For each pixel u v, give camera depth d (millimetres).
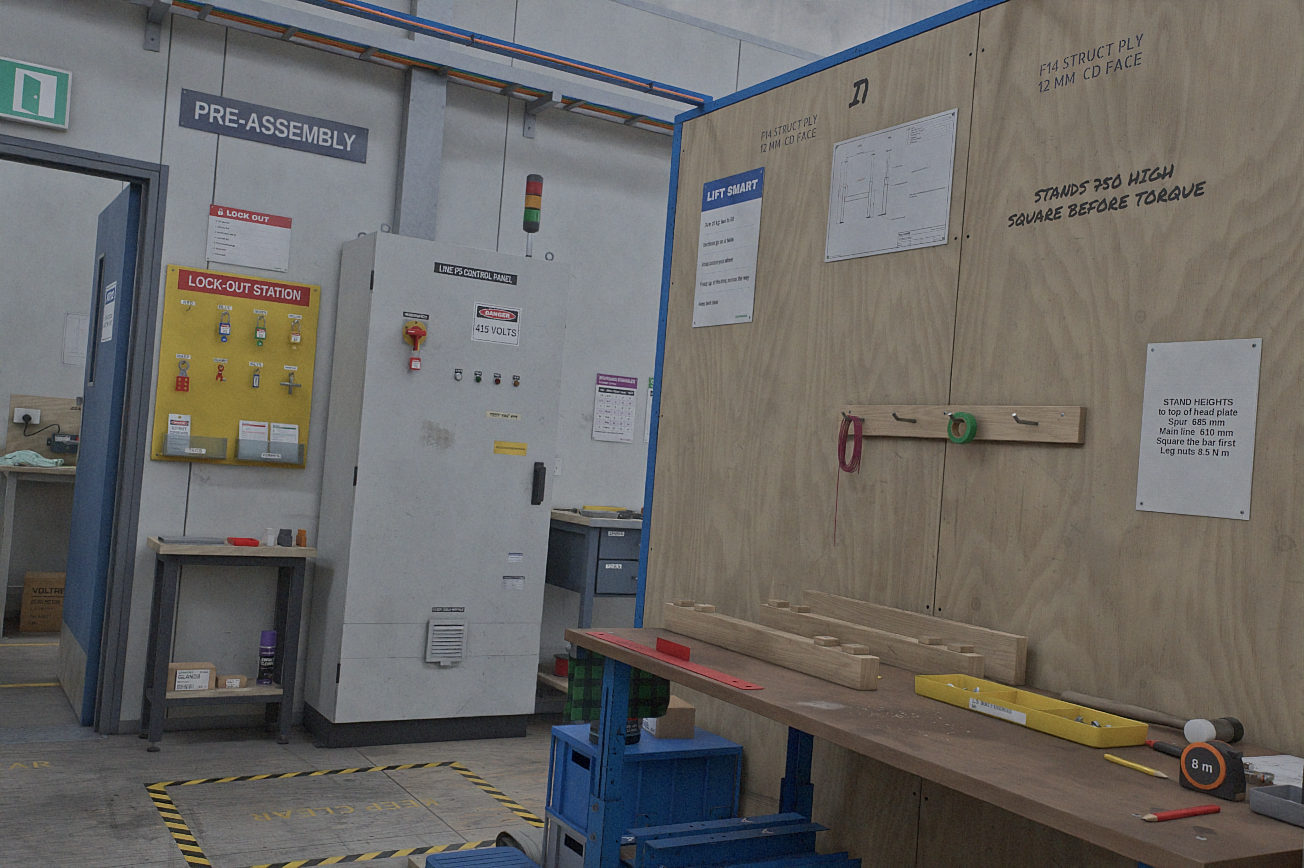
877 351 2812
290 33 4539
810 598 2858
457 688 4622
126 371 4521
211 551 4270
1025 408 2396
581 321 5344
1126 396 2221
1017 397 2440
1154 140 2215
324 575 4636
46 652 5807
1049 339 2383
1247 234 2044
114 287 4670
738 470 3255
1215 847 1351
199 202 4518
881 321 2809
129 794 3731
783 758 2993
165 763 4090
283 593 4618
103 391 4714
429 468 4542
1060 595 2312
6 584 6043
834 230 2979
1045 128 2436
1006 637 2341
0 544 6521
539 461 4775
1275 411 1977
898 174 2795
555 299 4794
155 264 4442
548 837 3378
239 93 4582
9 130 4201
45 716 4602
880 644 2462
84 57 4314
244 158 4596
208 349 4533
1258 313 2016
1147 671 2140
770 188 3231
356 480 4400
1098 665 2227
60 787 3754
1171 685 2098
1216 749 1582
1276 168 2011
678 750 2996
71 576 5112
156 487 4465
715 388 3382
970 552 2516
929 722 1898
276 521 4688
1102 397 2265
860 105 2938
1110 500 2232
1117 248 2264
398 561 4490
